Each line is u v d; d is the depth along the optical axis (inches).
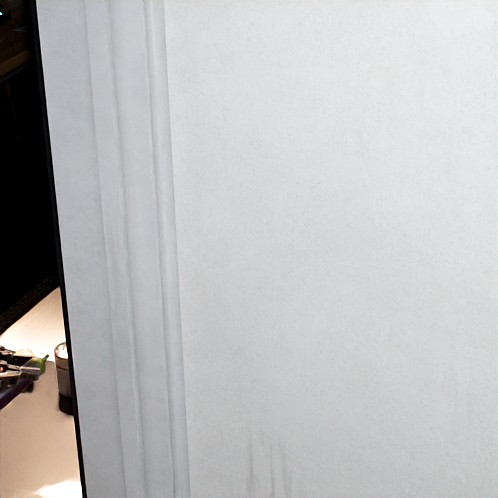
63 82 62.33
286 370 65.49
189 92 60.61
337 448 66.28
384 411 63.85
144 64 59.74
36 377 85.43
